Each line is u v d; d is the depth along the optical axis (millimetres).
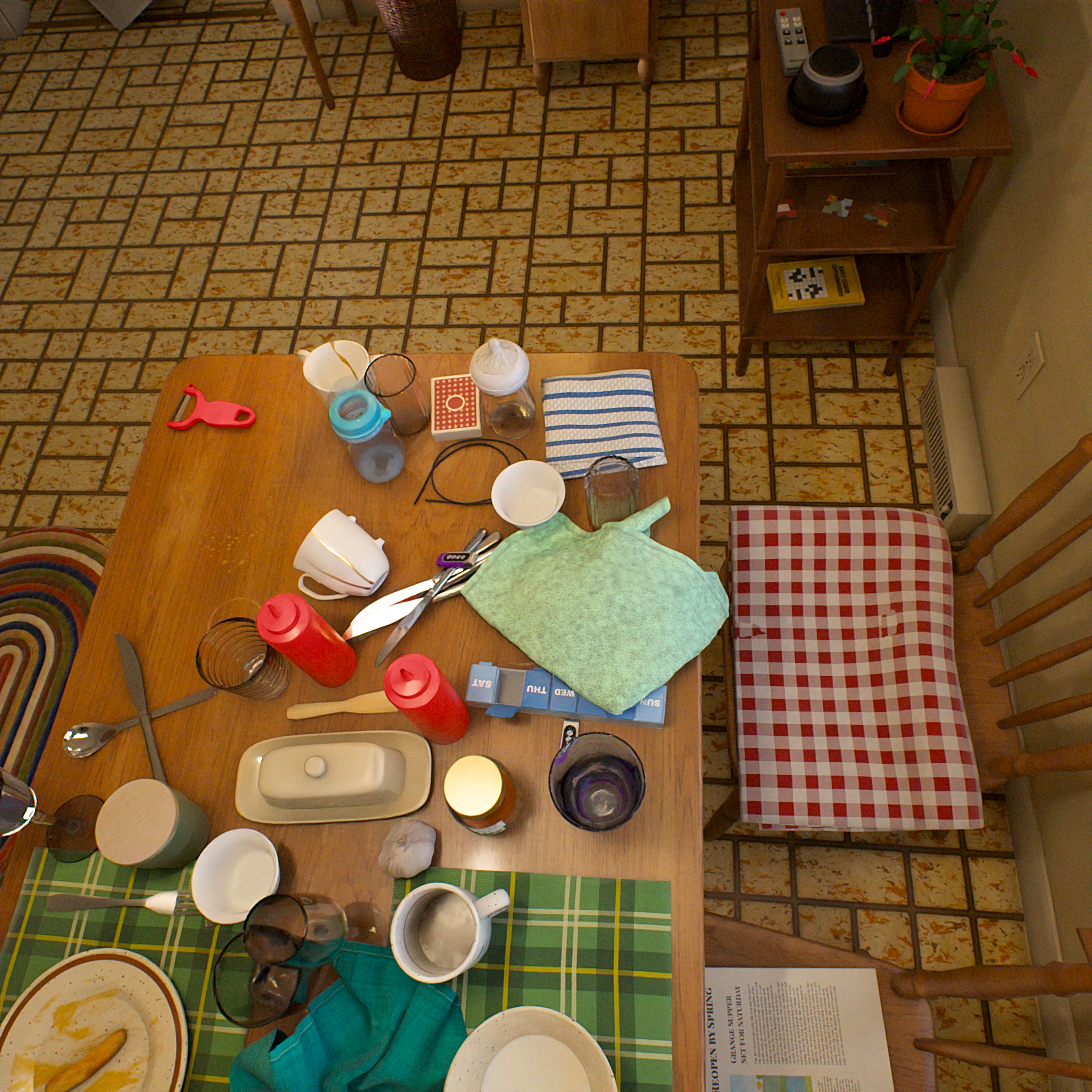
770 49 1513
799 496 1830
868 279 1880
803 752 1149
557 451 1039
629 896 824
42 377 2194
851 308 1850
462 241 2257
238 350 2168
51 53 2820
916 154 1379
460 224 2286
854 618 1222
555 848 854
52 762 945
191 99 2638
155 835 804
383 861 829
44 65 2795
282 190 2414
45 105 2699
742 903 1494
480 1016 793
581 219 2250
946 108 1315
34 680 1810
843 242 1598
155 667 984
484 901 757
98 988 824
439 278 2208
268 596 1010
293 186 2417
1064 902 1331
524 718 915
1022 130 1544
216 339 2192
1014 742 1139
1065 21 1392
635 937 808
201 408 1133
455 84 2543
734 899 1498
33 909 874
